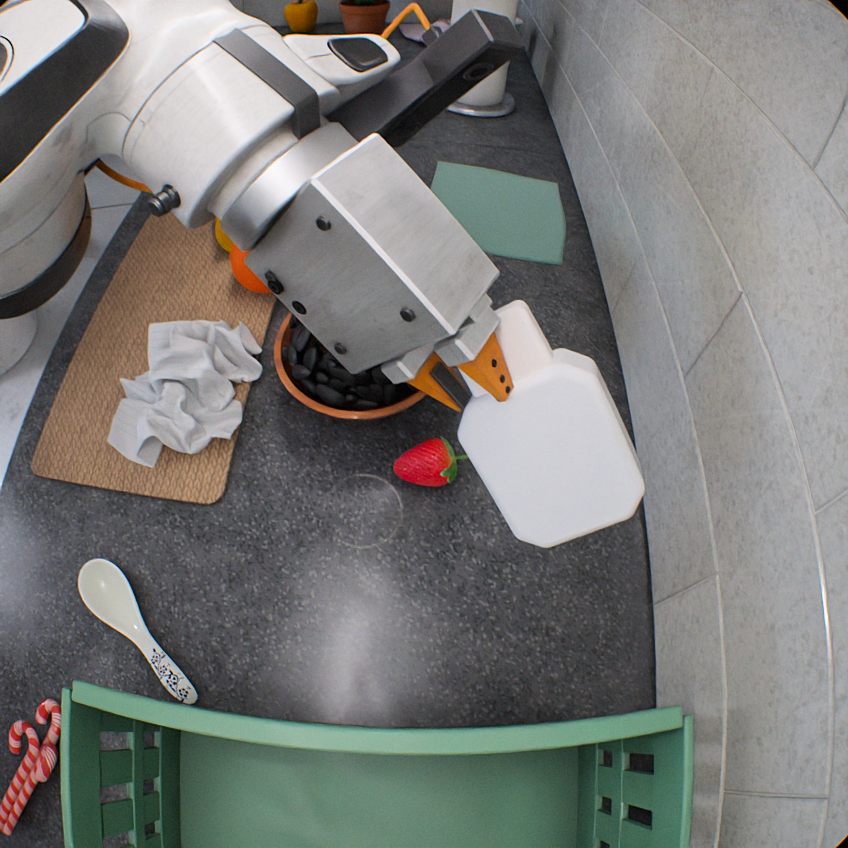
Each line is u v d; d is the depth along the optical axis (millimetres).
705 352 338
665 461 396
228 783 296
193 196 173
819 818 132
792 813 154
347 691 351
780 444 246
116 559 385
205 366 424
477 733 195
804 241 215
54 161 137
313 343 396
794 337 233
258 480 430
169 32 141
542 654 370
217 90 152
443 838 286
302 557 400
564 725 197
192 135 158
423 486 435
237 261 474
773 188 237
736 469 291
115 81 138
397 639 373
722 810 214
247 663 355
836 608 178
